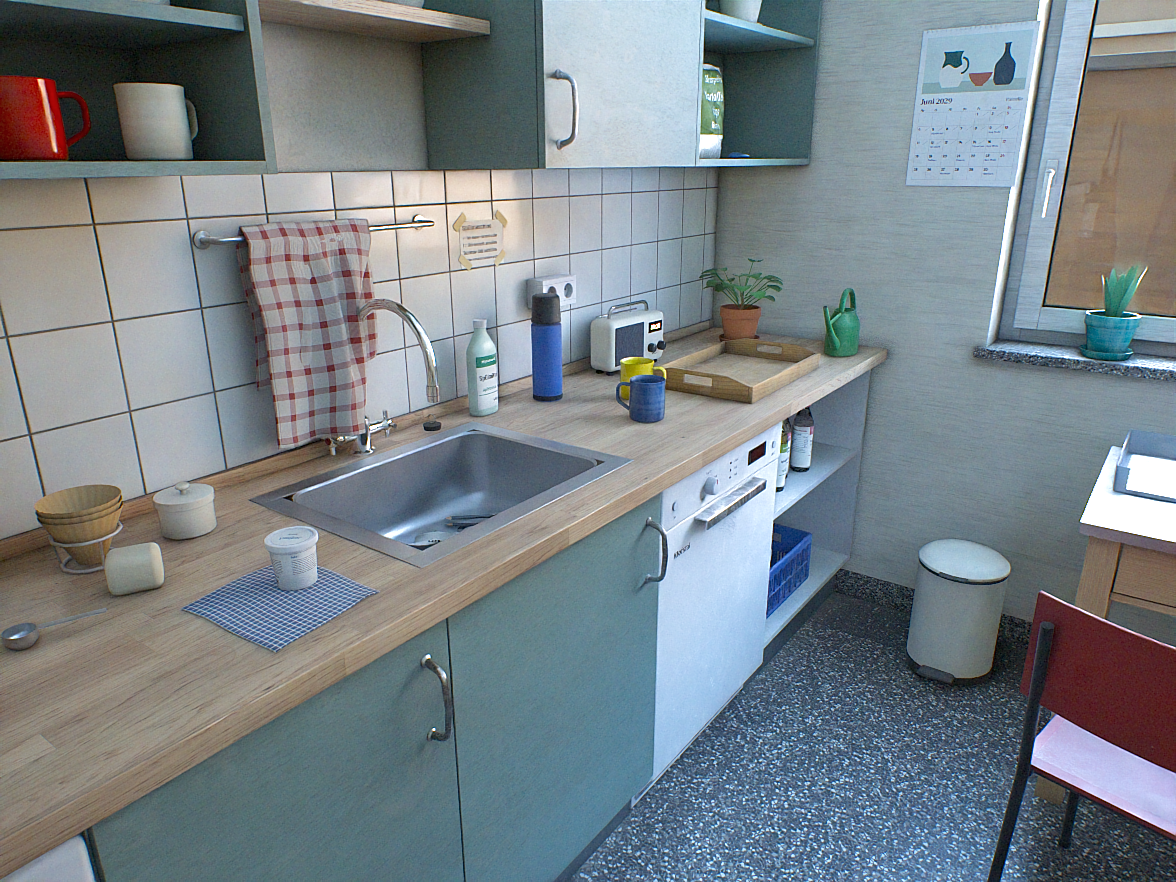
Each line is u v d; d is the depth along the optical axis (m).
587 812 1.673
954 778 2.092
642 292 2.588
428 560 1.255
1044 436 2.444
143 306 1.370
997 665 2.557
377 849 1.185
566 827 1.615
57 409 1.294
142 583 1.162
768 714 2.338
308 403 1.583
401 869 1.237
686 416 1.960
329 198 1.616
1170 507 1.859
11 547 1.271
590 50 1.666
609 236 2.389
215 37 1.145
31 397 1.261
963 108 2.341
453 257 1.911
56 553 1.237
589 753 1.633
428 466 1.775
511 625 1.343
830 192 2.627
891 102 2.451
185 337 1.437
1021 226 2.467
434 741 1.242
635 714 1.762
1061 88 2.300
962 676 2.450
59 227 1.249
